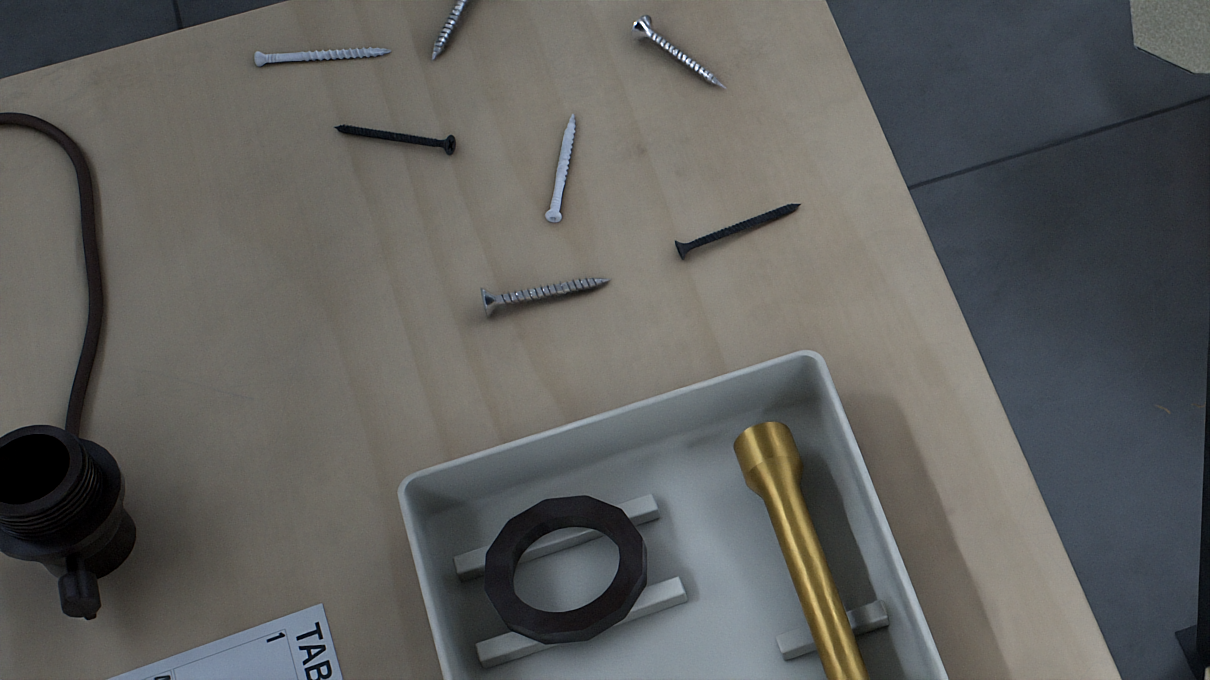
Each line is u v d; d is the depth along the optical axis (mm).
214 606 782
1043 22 2092
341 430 822
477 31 929
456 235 871
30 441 763
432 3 938
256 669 768
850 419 822
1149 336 1895
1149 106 2034
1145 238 1952
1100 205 1972
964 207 1972
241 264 864
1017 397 1862
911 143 2013
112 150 896
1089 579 1767
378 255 866
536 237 870
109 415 826
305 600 783
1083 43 2077
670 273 859
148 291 857
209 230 873
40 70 920
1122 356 1884
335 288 857
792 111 903
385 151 894
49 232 873
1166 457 1828
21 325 849
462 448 817
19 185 886
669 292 854
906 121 2027
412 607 781
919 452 814
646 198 880
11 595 785
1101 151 2006
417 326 847
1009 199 1977
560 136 897
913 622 760
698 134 897
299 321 849
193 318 850
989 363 1881
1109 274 1931
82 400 826
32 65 2075
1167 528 1792
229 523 800
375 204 879
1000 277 1930
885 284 856
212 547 795
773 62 918
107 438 821
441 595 775
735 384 801
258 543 796
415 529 765
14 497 771
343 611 781
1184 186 1983
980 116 2030
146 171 890
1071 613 777
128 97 911
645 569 774
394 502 805
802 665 764
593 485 804
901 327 844
